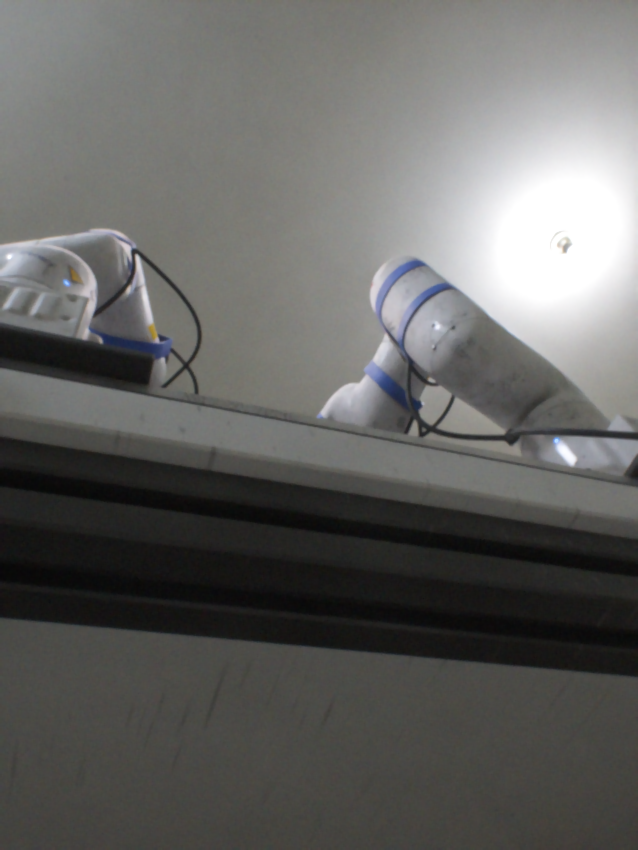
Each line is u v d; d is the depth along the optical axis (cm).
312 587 26.3
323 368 234.3
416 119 195.7
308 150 195.9
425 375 90.0
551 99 198.2
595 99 200.0
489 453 38.1
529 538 31.5
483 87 193.7
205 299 215.0
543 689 40.5
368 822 45.6
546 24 187.5
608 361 249.9
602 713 42.7
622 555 32.7
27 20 170.0
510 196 211.7
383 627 28.2
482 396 62.7
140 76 180.0
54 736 36.3
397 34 183.5
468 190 208.8
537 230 218.9
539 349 242.9
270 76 184.4
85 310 37.3
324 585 26.4
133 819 41.4
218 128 189.4
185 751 38.6
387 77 188.7
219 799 41.6
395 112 193.9
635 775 47.5
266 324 222.6
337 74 186.5
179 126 187.7
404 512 30.2
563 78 195.6
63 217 195.9
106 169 190.8
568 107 200.0
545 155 206.5
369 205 206.8
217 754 39.2
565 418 58.5
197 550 24.5
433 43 185.9
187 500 27.0
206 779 40.3
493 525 31.5
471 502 31.7
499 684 39.6
